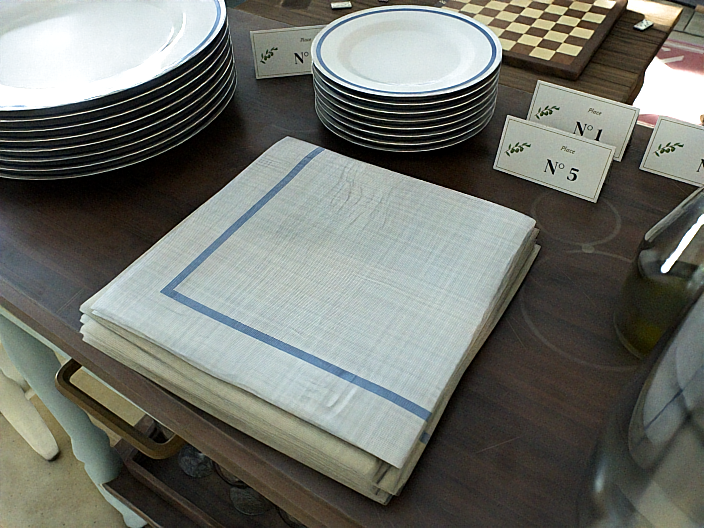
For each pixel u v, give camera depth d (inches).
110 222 19.09
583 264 17.28
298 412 13.17
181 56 19.59
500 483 13.01
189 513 35.66
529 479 13.05
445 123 19.66
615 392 14.43
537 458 13.37
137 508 37.08
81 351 16.03
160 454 17.68
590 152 18.56
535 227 18.37
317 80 20.61
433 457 13.46
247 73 25.14
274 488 13.36
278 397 13.43
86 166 19.89
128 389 15.30
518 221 17.16
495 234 16.79
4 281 17.54
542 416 14.06
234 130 22.34
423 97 19.28
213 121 22.79
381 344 14.39
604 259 17.39
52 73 20.01
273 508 36.54
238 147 21.61
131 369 15.30
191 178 20.49
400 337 14.51
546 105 21.02
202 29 20.92
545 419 14.01
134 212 19.39
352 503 12.81
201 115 21.02
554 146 19.06
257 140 21.87
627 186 19.54
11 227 19.08
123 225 18.98
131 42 21.33
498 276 15.81
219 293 15.63
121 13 22.99
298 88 24.21
